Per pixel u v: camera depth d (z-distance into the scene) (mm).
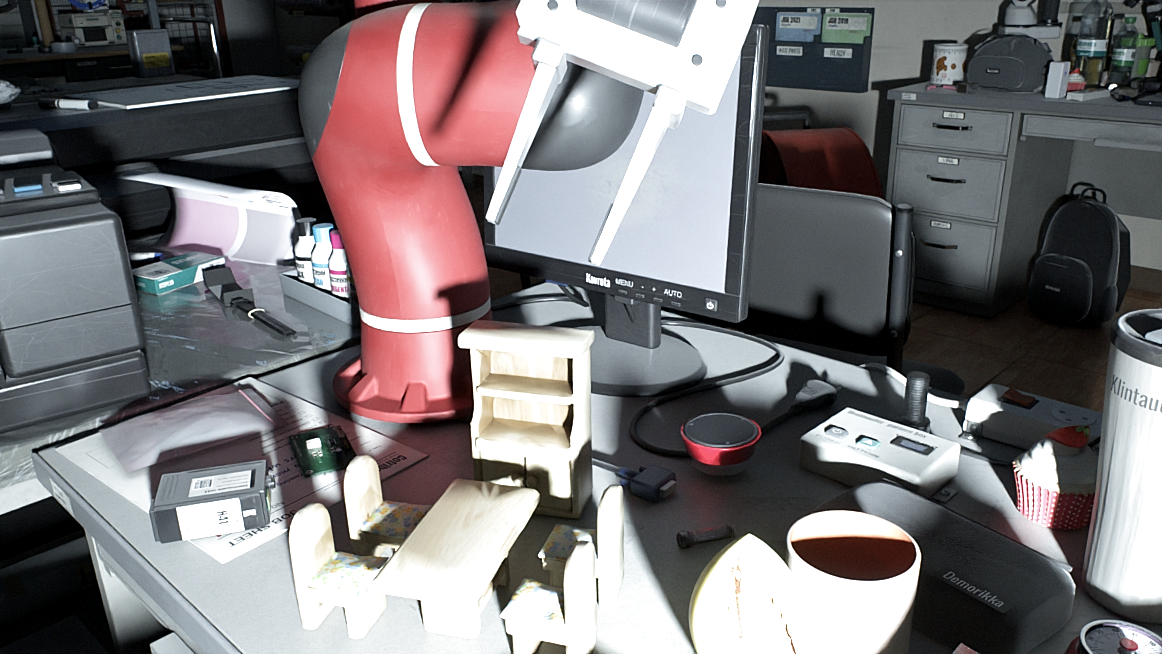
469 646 619
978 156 3073
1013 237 3164
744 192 861
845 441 802
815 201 1319
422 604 626
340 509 782
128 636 966
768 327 1453
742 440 794
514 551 719
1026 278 3358
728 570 533
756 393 971
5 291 874
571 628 572
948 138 3126
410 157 797
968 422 872
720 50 482
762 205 1366
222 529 745
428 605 624
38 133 1186
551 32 494
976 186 3105
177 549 733
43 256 885
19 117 1619
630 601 658
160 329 1196
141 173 1490
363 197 856
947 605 601
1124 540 613
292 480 825
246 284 1362
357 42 761
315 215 1996
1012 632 576
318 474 834
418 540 628
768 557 535
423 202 879
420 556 610
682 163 898
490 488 688
